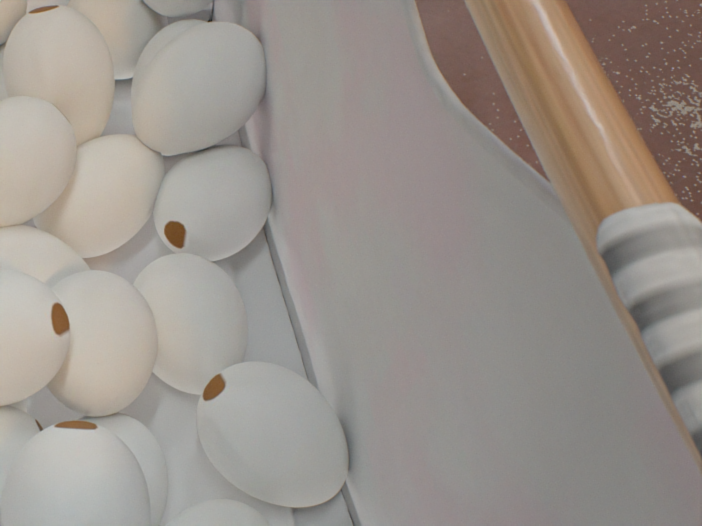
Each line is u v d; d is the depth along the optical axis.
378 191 0.264
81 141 0.382
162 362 0.342
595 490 0.189
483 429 0.231
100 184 0.368
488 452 0.230
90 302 0.317
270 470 0.313
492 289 0.212
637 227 0.153
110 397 0.308
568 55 0.172
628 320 0.153
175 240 0.375
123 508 0.265
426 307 0.249
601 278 0.158
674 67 0.467
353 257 0.296
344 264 0.306
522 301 0.202
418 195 0.239
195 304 0.339
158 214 0.378
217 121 0.365
